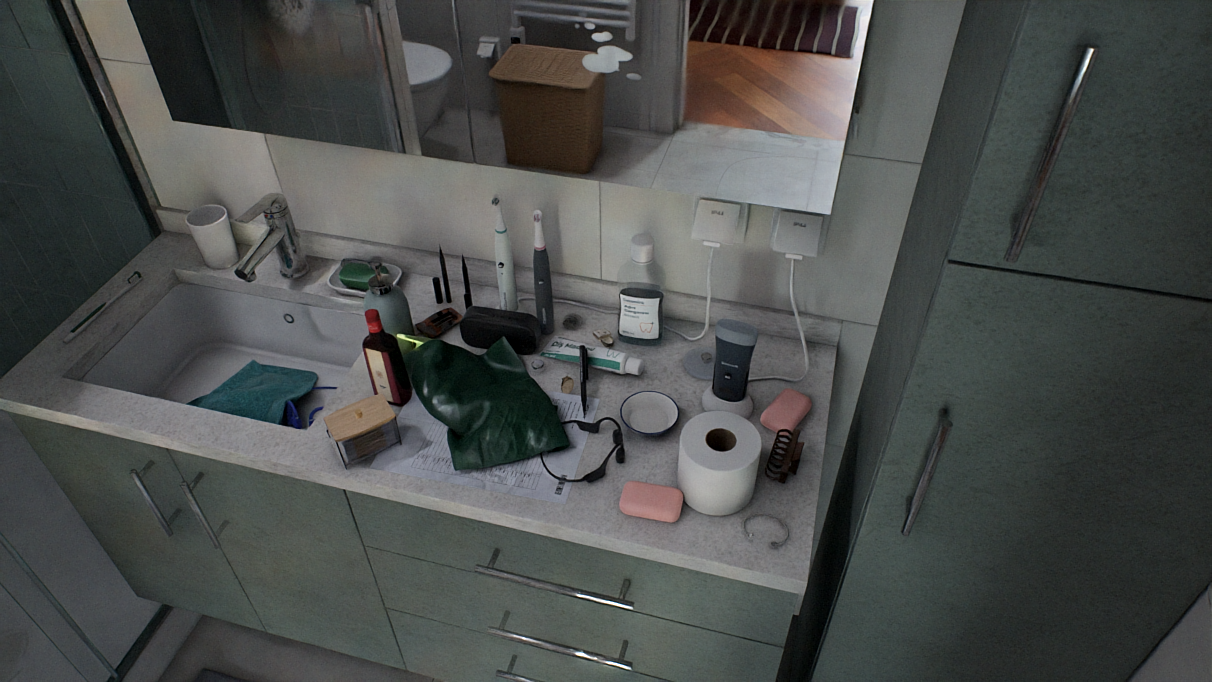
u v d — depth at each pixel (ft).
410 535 4.416
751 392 4.531
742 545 3.847
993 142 2.494
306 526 4.649
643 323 4.675
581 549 4.076
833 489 5.594
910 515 3.436
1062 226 2.608
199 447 4.319
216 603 5.680
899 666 4.430
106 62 4.885
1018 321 2.872
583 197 4.625
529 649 4.908
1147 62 2.245
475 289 5.168
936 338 3.006
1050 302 2.792
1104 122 2.374
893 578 3.962
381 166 4.853
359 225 5.200
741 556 3.805
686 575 3.985
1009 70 2.352
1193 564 3.396
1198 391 2.864
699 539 3.871
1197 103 2.278
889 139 3.952
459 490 4.081
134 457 4.653
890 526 3.728
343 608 5.207
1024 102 2.396
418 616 5.016
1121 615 3.711
